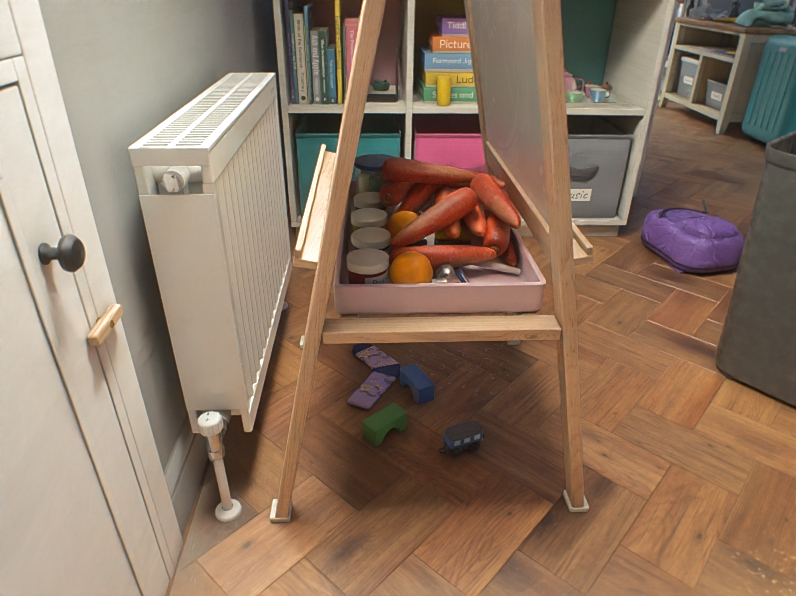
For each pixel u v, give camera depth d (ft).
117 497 2.106
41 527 1.609
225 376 2.727
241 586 2.638
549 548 2.840
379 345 4.370
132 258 2.421
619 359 4.254
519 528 2.943
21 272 1.540
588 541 2.878
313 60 5.247
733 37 11.795
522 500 3.101
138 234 2.488
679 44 11.894
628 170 5.905
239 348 2.680
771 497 3.128
